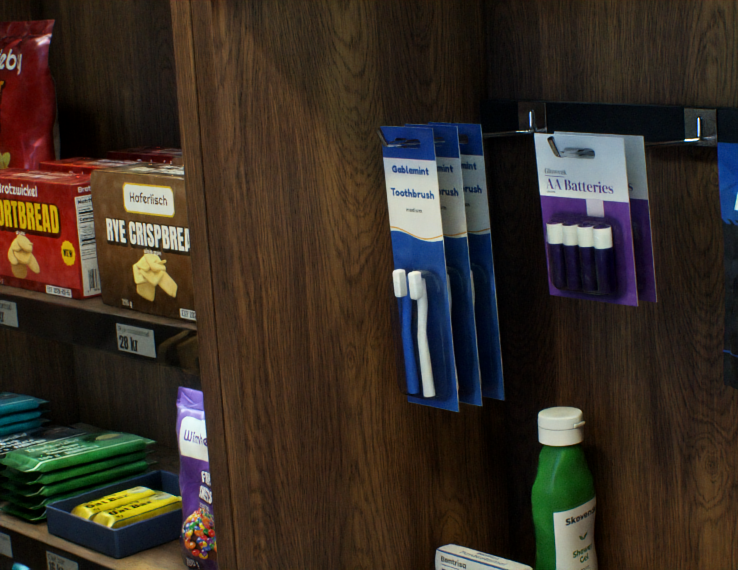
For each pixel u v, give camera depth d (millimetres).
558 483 1466
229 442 1405
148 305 1528
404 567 1534
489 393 1472
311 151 1407
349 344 1459
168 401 1997
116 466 1820
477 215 1432
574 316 1520
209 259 1380
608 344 1497
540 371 1562
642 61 1413
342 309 1450
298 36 1385
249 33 1349
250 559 1414
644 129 1410
